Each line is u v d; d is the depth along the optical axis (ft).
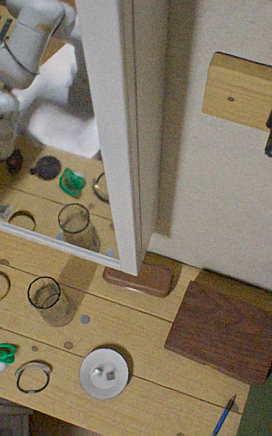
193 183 3.145
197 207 3.452
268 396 4.162
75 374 4.413
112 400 4.347
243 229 3.530
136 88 1.794
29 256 4.716
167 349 4.442
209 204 3.345
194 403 4.326
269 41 1.882
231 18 1.843
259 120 2.202
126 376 4.328
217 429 4.236
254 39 1.898
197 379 4.380
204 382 4.372
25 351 4.477
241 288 4.591
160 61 2.049
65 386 4.387
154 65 1.960
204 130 2.566
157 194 3.350
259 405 4.149
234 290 4.588
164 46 2.033
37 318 4.555
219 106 2.207
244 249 3.867
